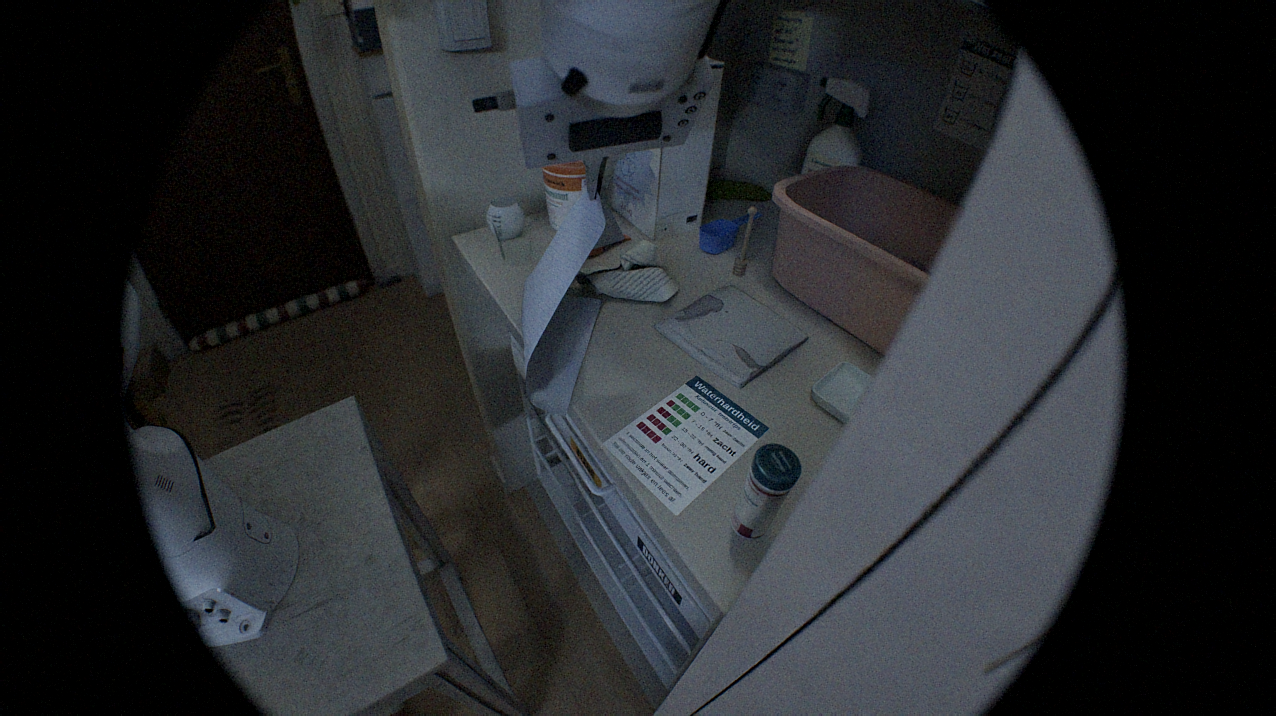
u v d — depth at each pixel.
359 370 1.729
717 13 0.200
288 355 1.778
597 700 0.974
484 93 0.667
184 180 1.423
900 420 0.127
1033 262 0.083
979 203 0.089
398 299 2.077
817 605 0.195
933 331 0.109
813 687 0.222
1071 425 0.084
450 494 1.355
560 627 1.093
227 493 0.414
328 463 0.597
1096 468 0.080
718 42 0.836
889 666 0.164
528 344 0.463
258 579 0.430
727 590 0.350
